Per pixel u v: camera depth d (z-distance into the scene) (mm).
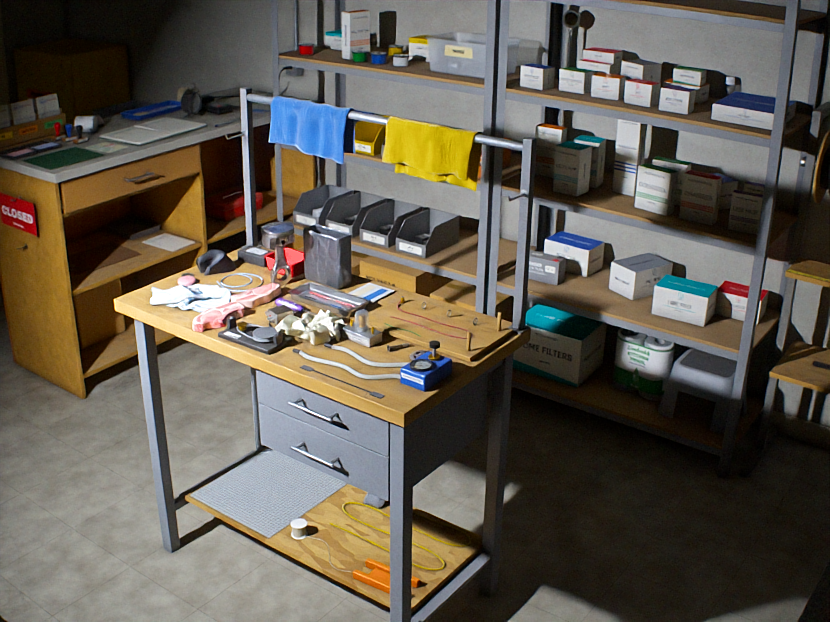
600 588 2855
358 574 2596
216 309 2509
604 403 3650
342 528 2811
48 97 3884
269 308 2579
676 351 3854
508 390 2550
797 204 3364
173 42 5006
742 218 3152
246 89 2781
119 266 3909
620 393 3723
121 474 3350
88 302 3973
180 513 3155
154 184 3838
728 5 3048
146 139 3810
